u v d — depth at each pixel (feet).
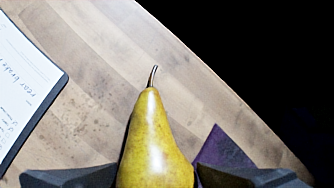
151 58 0.614
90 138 0.447
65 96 0.472
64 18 0.565
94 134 0.456
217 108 0.619
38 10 0.541
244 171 0.193
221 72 4.268
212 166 0.278
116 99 0.521
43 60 0.476
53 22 0.545
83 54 0.542
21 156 0.342
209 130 0.573
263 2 6.679
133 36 0.624
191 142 0.535
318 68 3.507
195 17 4.683
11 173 0.301
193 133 0.551
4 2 0.500
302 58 5.430
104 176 0.275
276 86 4.911
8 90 0.398
